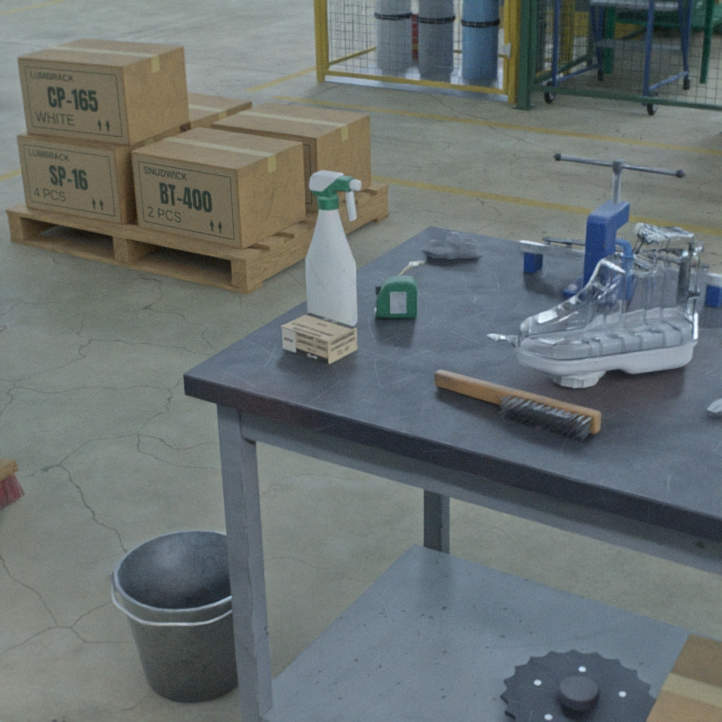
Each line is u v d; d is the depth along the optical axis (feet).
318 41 24.682
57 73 15.643
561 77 22.938
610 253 7.143
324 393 6.215
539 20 23.973
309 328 6.616
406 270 7.671
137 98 15.521
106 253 16.141
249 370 6.476
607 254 7.103
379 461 6.165
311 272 6.850
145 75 15.585
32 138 16.115
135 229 15.752
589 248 7.117
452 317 7.037
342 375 6.396
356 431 5.978
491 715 7.362
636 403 6.036
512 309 7.120
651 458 5.554
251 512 6.851
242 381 6.361
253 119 16.643
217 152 15.227
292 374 6.421
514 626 8.122
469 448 5.677
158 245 16.213
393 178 19.018
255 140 15.684
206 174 14.845
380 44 25.776
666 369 6.367
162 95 15.973
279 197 15.379
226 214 14.904
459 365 6.469
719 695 6.877
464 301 7.245
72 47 16.303
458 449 5.695
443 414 5.982
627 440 5.708
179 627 7.977
